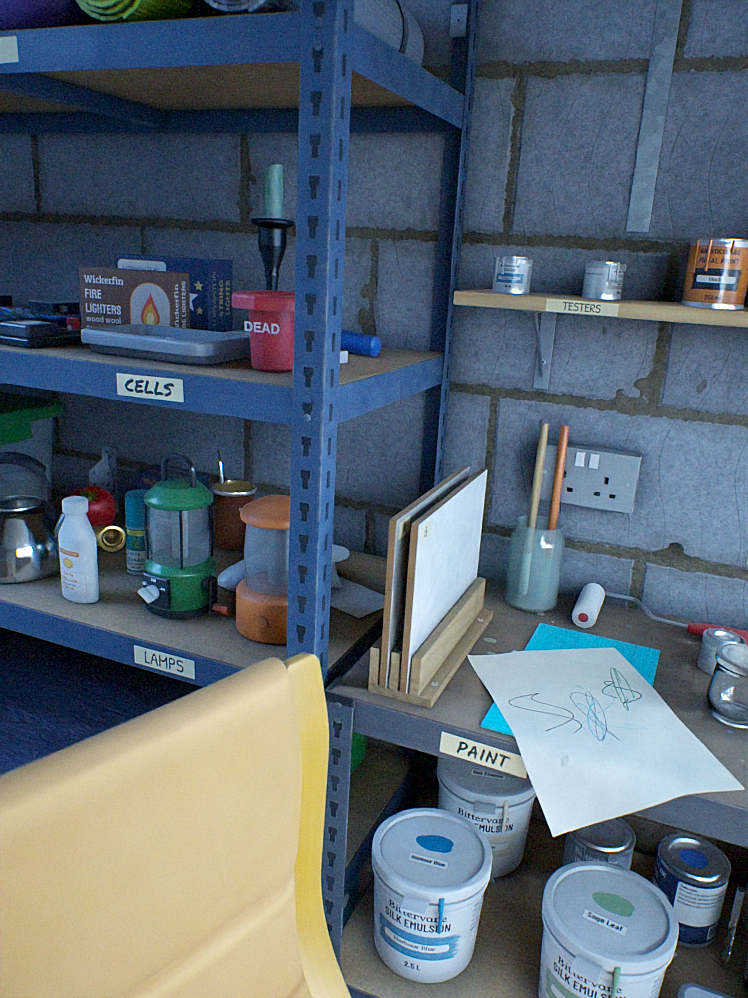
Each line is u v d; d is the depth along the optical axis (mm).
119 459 1574
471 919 1058
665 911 1005
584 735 882
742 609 1177
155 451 1534
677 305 1002
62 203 1473
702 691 999
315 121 778
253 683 688
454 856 1080
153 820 606
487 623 1143
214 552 1360
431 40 1147
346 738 955
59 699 1510
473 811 1183
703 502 1160
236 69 990
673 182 1072
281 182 1065
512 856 1256
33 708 1476
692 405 1133
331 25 749
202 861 650
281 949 782
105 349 1014
